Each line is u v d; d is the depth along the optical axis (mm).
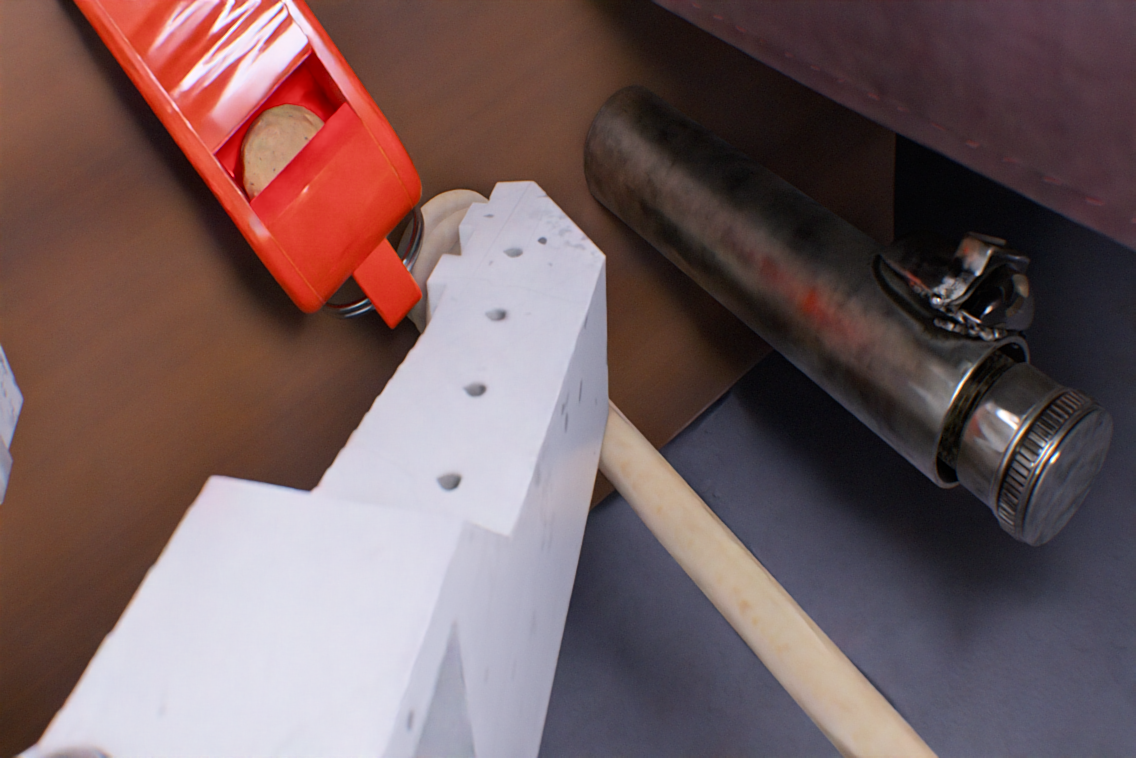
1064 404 110
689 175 150
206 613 55
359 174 118
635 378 202
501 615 69
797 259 134
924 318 121
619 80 167
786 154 201
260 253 115
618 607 245
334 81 115
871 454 254
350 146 116
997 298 116
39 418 133
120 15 106
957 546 233
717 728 221
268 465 158
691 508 116
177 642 53
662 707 227
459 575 58
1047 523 115
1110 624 213
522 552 74
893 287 126
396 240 154
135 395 140
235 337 145
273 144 122
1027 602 221
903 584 231
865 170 218
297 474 162
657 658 234
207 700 51
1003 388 115
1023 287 118
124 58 107
